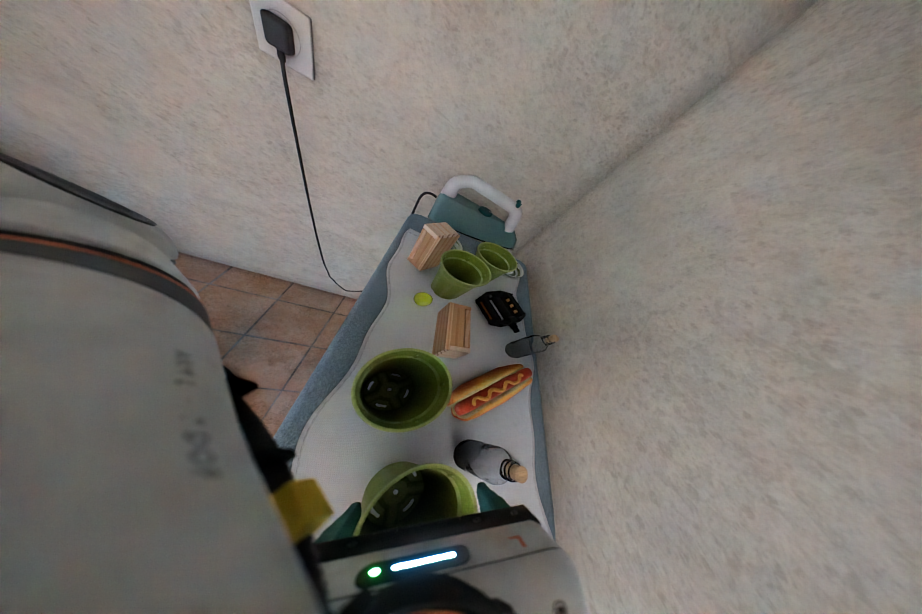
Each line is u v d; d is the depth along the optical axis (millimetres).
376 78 388
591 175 510
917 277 157
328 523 181
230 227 764
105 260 71
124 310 53
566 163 491
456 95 400
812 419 168
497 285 486
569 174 512
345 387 239
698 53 334
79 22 355
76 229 81
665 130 415
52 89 440
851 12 252
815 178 221
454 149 482
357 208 648
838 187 205
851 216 192
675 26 314
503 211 618
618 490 249
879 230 178
